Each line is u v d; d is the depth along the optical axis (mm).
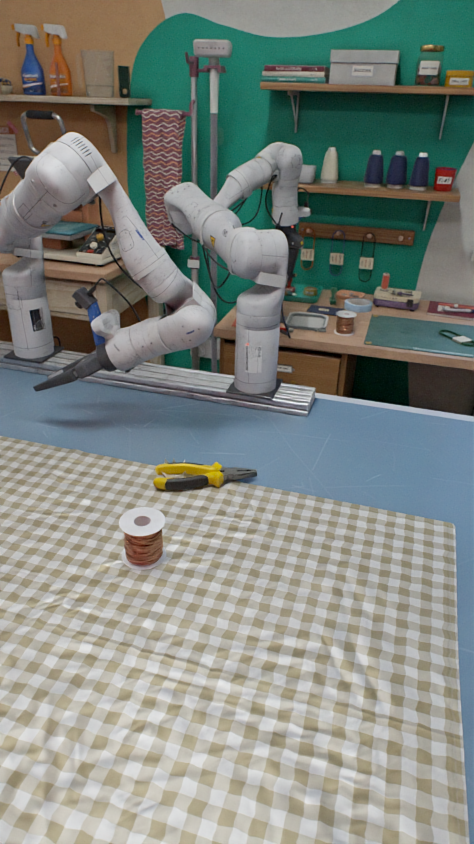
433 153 2051
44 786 580
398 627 768
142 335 1074
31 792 575
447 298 2256
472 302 2237
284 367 1930
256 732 636
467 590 831
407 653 732
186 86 2174
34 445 1137
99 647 727
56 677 688
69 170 912
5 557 863
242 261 1136
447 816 566
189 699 668
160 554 866
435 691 686
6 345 1499
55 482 1031
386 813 567
